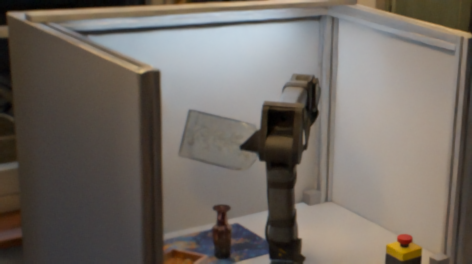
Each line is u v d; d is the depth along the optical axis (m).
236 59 2.531
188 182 2.533
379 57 2.567
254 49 2.560
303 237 2.565
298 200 2.804
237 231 2.567
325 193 2.827
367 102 2.638
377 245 2.547
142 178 1.766
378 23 2.489
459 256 2.442
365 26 2.591
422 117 2.475
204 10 2.296
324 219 2.698
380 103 2.595
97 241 1.949
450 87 2.378
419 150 2.505
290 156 2.026
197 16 2.386
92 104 1.861
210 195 2.591
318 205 2.799
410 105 2.503
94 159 1.896
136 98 1.717
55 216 2.097
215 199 2.606
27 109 2.117
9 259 2.517
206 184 2.573
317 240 2.552
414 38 2.389
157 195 1.795
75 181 1.984
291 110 2.034
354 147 2.715
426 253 2.519
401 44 2.491
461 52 2.280
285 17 2.553
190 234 2.527
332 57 2.700
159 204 1.803
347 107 2.710
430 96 2.439
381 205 2.664
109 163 1.847
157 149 1.769
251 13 2.488
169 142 2.463
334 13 2.619
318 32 2.689
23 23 2.051
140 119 1.729
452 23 3.284
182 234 2.531
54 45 1.950
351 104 2.694
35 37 2.016
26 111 2.123
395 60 2.520
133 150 1.760
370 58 2.597
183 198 2.536
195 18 2.373
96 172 1.899
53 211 2.101
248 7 2.376
